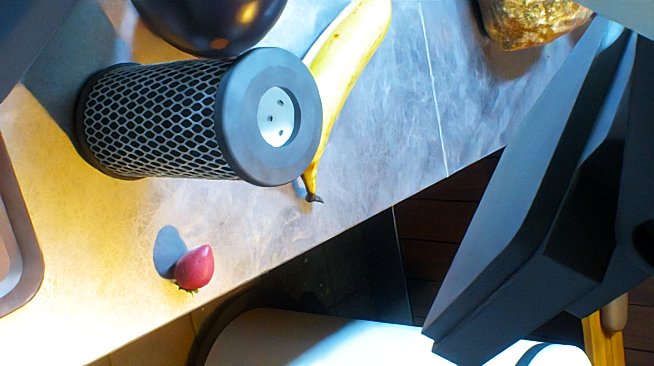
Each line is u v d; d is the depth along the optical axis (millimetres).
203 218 533
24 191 445
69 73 463
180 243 521
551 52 843
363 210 643
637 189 58
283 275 1935
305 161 420
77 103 467
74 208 467
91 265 476
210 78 400
